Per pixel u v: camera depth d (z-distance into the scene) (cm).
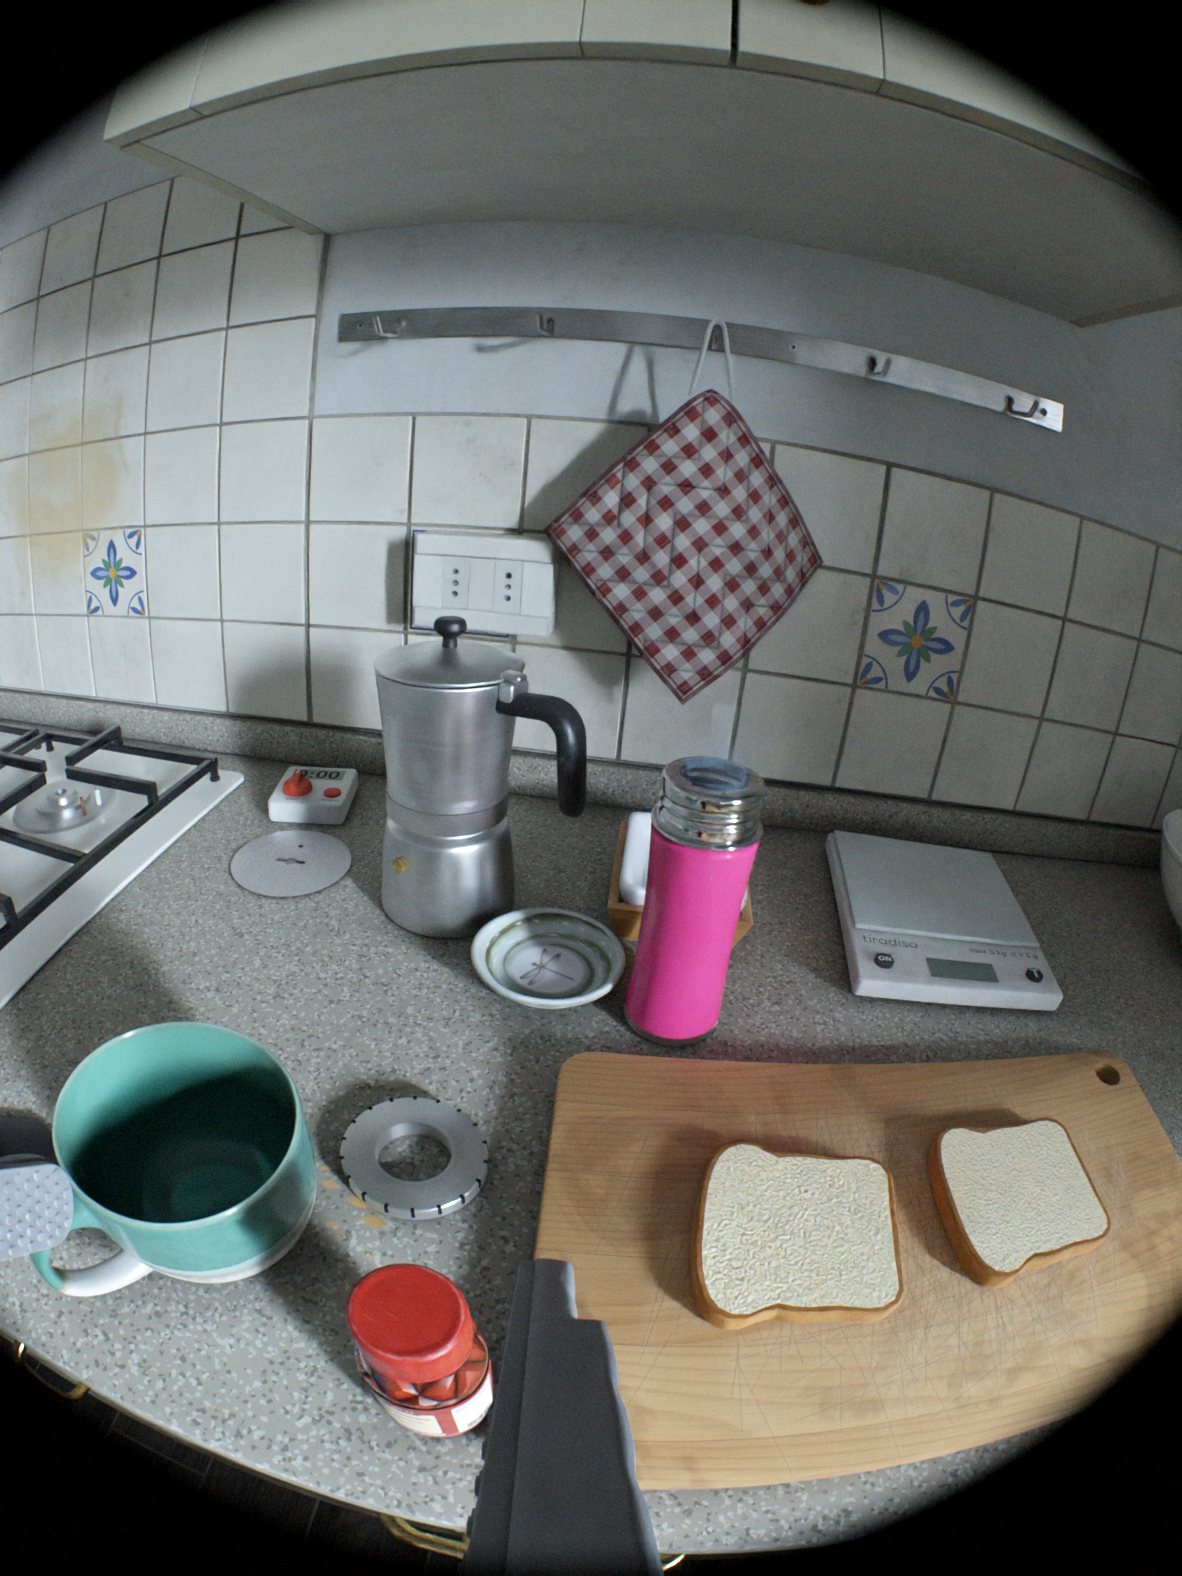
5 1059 30.7
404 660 43.2
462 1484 16.3
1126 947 49.5
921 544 55.6
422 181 39.7
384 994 42.6
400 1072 36.9
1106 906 55.7
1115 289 33.3
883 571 57.1
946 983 43.4
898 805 64.5
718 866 35.3
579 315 52.4
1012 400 49.3
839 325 50.0
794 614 59.9
